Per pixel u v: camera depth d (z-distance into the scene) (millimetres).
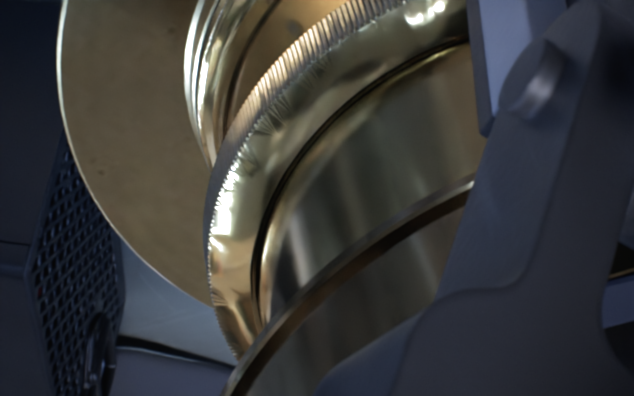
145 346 567
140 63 207
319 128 165
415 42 161
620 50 88
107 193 219
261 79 171
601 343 80
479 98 107
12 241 371
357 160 157
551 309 80
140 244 225
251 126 168
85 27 202
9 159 385
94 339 470
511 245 84
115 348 550
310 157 165
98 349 474
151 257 227
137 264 522
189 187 220
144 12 202
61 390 437
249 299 178
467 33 161
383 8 162
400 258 127
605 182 84
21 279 369
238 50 193
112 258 501
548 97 90
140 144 215
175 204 222
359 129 160
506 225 86
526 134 91
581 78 87
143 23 203
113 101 210
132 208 221
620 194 84
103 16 201
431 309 77
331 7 178
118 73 207
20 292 374
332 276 131
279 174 168
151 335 560
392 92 160
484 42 113
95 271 468
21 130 390
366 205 152
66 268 421
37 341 395
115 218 221
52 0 418
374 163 155
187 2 202
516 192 87
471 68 157
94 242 462
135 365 545
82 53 204
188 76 209
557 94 89
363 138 159
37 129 391
